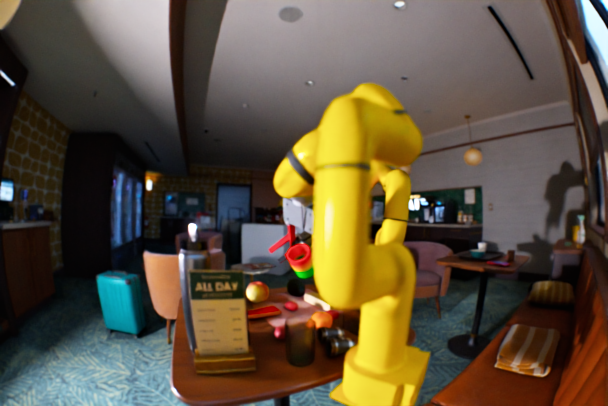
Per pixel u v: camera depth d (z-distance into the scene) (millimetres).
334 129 258
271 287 3218
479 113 3057
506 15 1055
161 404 761
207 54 2001
